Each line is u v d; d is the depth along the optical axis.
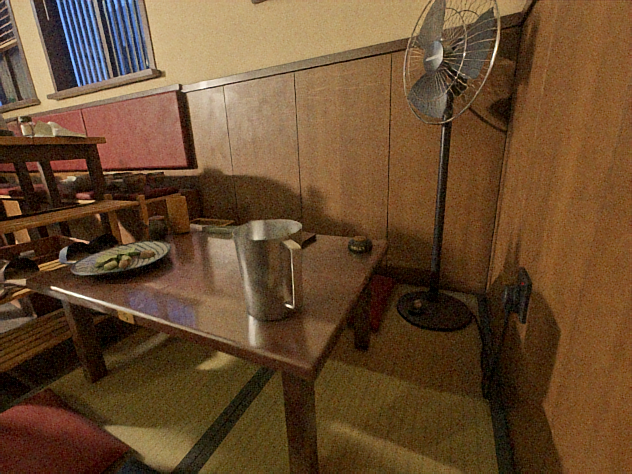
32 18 2.189
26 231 2.244
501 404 0.755
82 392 0.885
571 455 0.376
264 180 1.623
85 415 0.806
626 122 0.319
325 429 0.719
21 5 2.208
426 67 0.928
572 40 0.505
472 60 0.825
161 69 1.753
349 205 1.433
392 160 1.285
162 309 0.610
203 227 1.159
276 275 0.518
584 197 0.401
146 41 1.736
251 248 0.503
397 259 1.393
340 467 0.633
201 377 0.910
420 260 1.344
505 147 1.076
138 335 1.142
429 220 1.280
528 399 0.561
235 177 1.711
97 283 0.756
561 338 0.434
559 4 0.599
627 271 0.293
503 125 1.074
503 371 0.788
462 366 0.884
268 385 0.863
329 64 1.297
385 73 1.207
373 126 1.284
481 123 1.103
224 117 1.635
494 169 1.122
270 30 1.383
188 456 0.677
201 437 0.719
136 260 0.870
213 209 1.861
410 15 1.116
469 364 0.890
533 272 0.597
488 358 0.909
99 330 1.200
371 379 0.859
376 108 1.259
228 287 0.688
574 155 0.447
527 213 0.684
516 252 0.757
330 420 0.741
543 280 0.533
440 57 0.877
